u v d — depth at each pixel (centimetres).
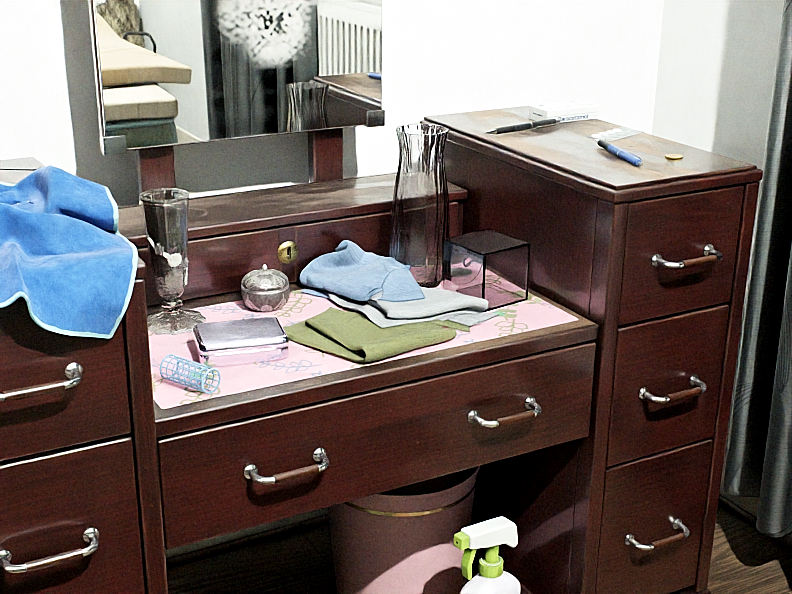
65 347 103.8
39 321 99.2
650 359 141.6
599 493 144.7
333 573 178.1
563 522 150.8
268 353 124.3
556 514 152.0
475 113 168.5
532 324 135.9
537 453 153.6
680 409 147.3
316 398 119.8
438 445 130.1
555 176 138.8
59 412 105.6
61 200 105.2
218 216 144.4
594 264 135.3
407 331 131.0
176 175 161.2
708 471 154.2
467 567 145.3
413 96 175.8
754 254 167.4
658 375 143.2
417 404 126.7
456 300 136.1
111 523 112.0
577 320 137.5
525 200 146.0
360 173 175.6
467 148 156.4
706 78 187.6
